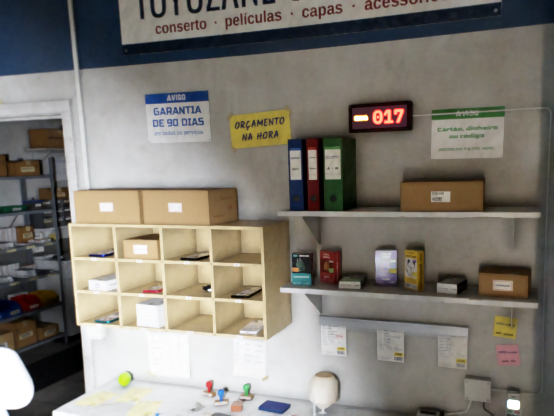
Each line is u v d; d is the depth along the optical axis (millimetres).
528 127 1872
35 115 2558
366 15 1994
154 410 2250
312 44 2078
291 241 2223
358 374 2208
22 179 5960
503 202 1932
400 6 1951
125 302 2275
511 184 1915
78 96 2450
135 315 2336
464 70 1913
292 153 1945
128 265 2285
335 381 2151
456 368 2063
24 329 5610
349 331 2194
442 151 1974
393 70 1992
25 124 5991
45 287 6100
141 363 2561
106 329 2595
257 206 2251
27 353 5817
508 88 1876
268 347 2328
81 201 2261
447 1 1898
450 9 1898
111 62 2381
